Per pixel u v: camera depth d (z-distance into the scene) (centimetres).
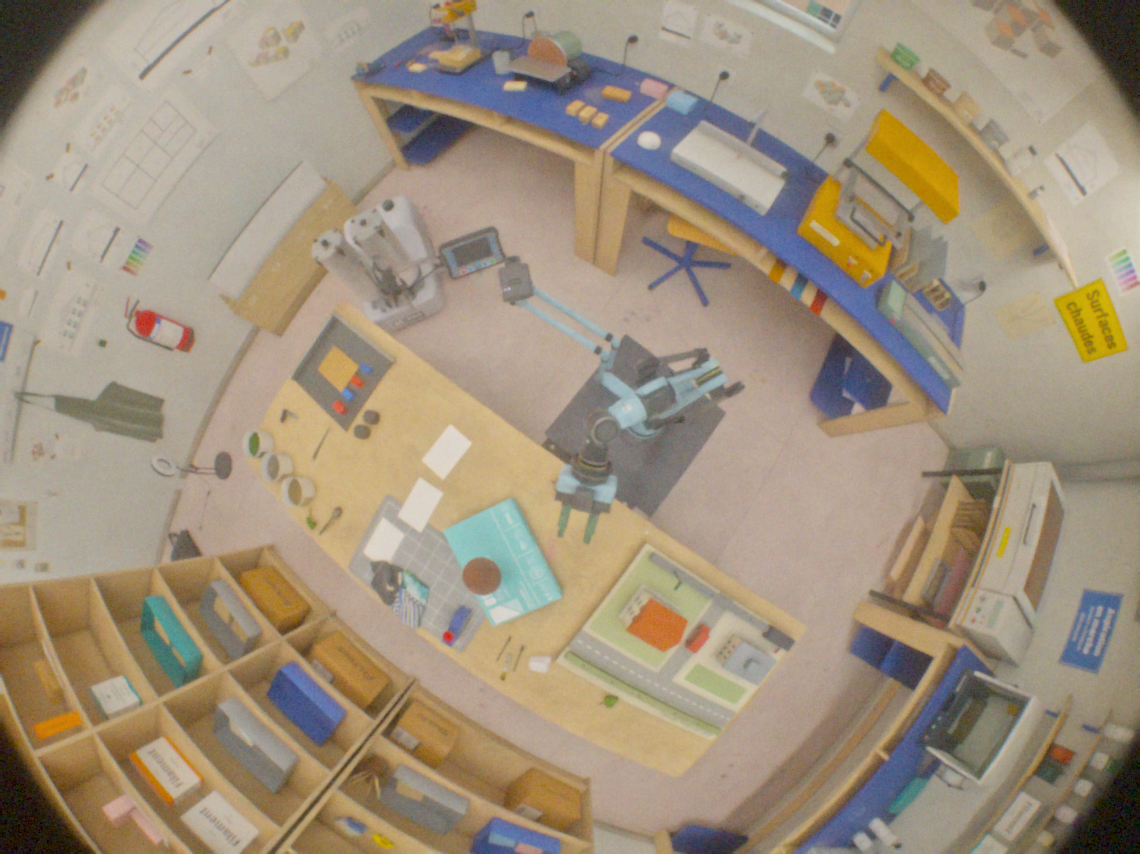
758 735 160.9
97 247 58.9
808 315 192.7
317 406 104.6
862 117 79.0
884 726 131.5
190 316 135.3
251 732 71.7
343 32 97.0
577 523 100.5
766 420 184.7
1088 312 43.9
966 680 78.9
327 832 66.6
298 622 155.0
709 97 115.1
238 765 66.3
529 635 96.3
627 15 92.3
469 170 205.6
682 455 118.7
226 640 114.3
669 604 93.9
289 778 76.2
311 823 66.0
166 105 50.7
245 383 188.1
